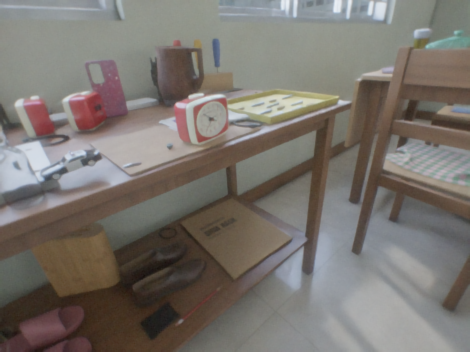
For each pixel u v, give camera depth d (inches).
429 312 35.98
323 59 63.52
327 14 65.59
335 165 79.37
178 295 31.61
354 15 75.79
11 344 26.35
